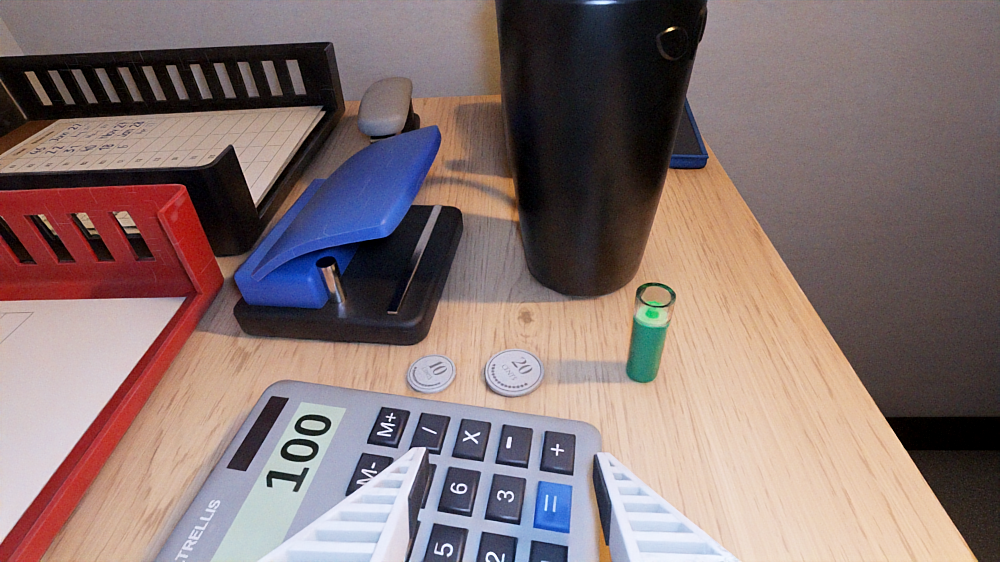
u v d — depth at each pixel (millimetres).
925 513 186
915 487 194
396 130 358
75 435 225
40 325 282
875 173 631
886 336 809
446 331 271
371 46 553
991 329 793
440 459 196
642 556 120
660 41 190
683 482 200
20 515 198
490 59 558
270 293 259
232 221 316
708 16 525
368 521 136
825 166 627
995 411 921
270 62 567
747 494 195
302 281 251
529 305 283
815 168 629
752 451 208
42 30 553
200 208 307
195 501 183
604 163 221
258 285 257
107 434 218
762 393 230
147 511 202
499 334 267
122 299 296
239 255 335
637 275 297
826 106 580
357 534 128
